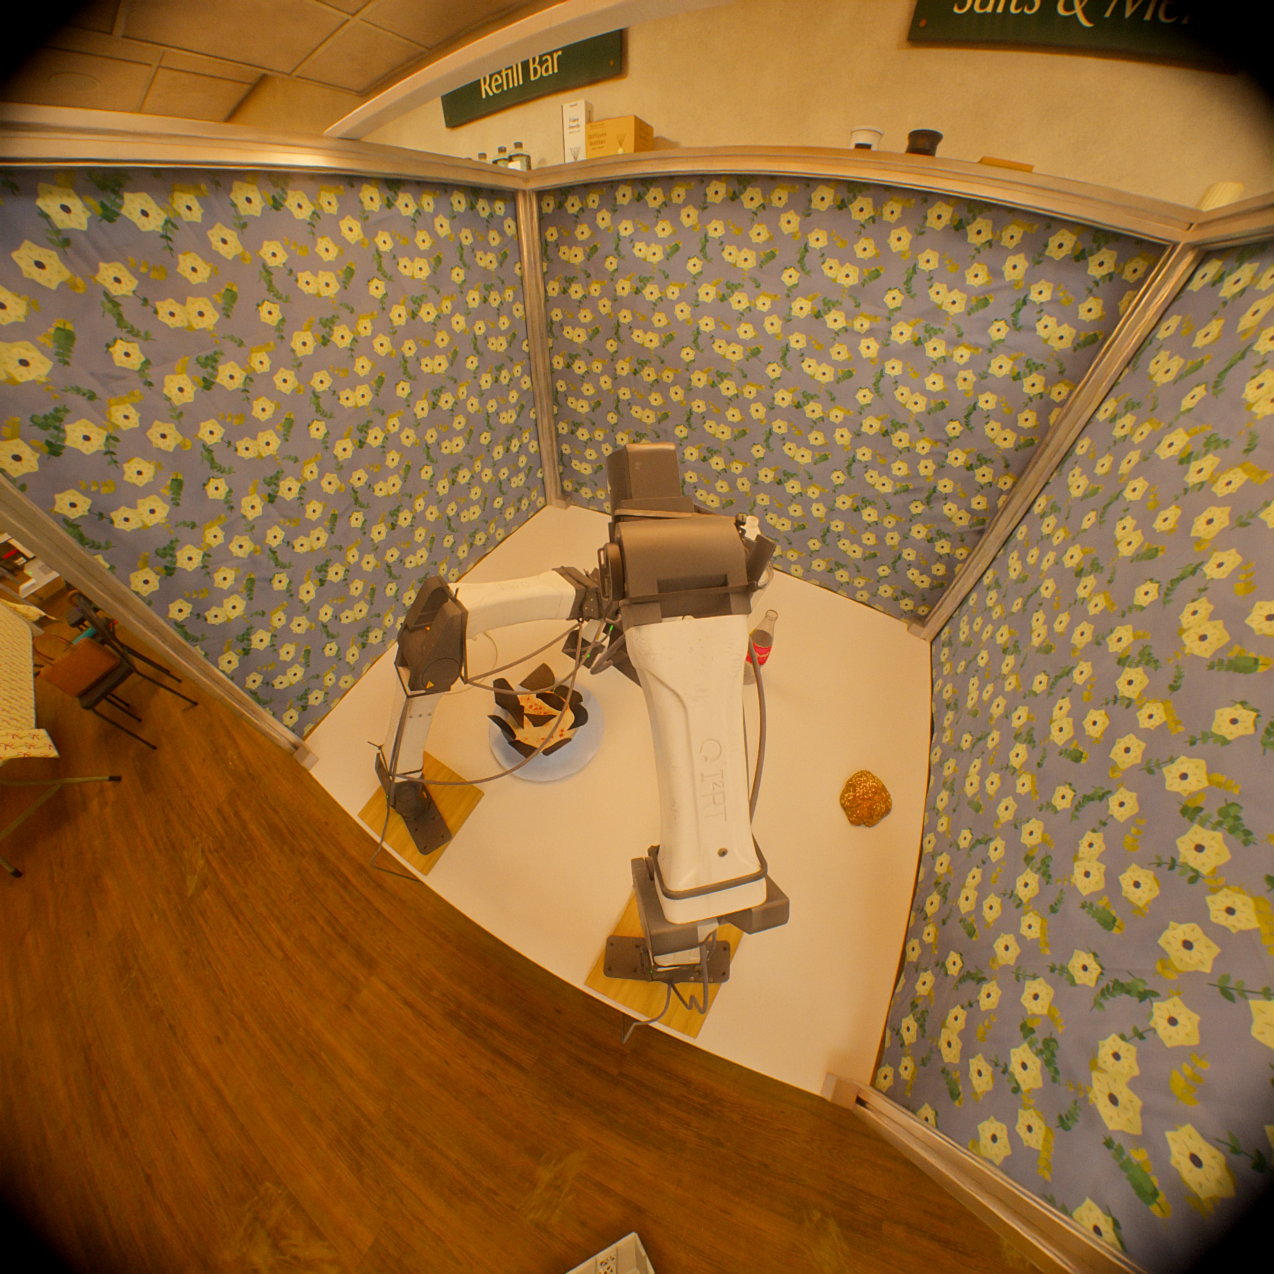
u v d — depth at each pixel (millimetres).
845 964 505
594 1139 742
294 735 694
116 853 1083
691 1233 580
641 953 456
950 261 433
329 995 933
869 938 528
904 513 820
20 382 198
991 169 305
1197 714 217
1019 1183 164
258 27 524
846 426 754
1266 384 187
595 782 734
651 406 954
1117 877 238
